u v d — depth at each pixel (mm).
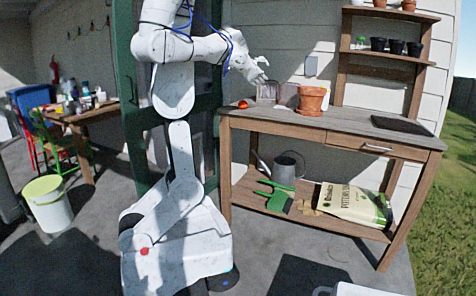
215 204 1832
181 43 554
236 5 1483
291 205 1405
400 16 960
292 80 1518
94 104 1909
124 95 1013
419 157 845
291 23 1364
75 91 1684
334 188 1431
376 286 1042
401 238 1003
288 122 1087
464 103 7917
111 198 1831
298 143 1664
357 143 965
